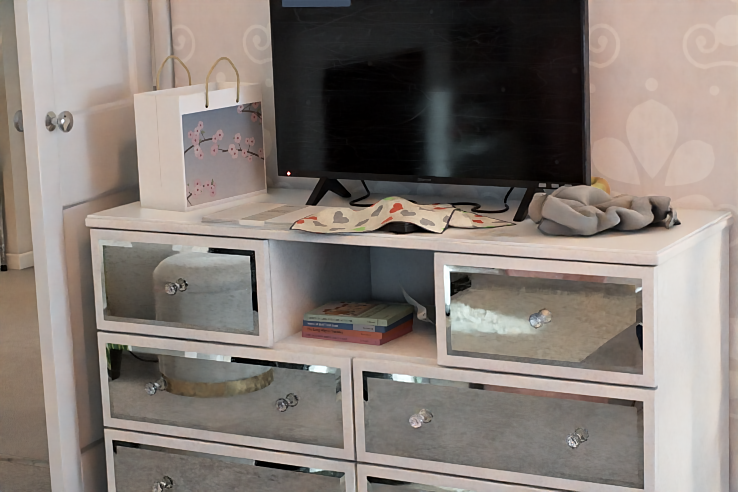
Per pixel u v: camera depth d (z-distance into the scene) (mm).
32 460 4657
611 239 3245
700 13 3467
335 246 3776
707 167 3520
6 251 7279
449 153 3593
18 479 4519
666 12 3501
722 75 3469
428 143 3613
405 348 3492
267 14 3963
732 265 3532
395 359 3446
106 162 3970
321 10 3679
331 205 3739
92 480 3969
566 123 3453
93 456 3969
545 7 3429
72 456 3887
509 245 3258
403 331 3600
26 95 3703
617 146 3606
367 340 3534
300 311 3664
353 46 3657
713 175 3516
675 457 3291
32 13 3677
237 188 3854
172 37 4103
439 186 3828
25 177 7258
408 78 3607
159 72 3826
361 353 3483
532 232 3345
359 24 3640
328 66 3696
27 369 5624
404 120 3630
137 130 3771
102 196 3972
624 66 3566
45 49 3726
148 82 4128
